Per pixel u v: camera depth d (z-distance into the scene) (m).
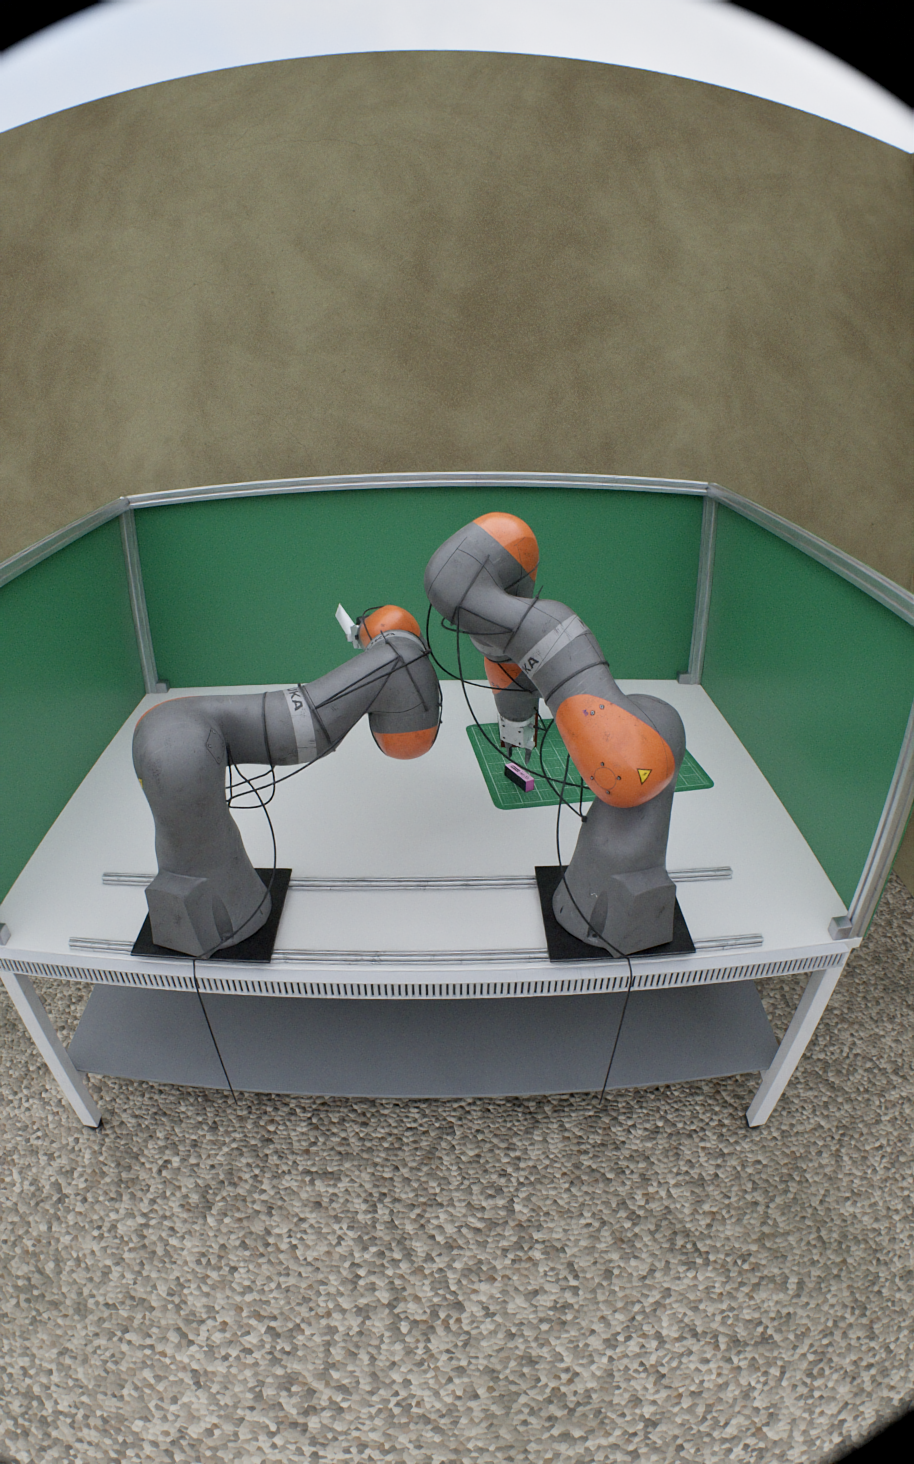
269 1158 1.724
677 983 1.335
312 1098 1.904
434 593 1.276
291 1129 1.810
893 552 2.322
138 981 1.368
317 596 2.354
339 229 1.833
